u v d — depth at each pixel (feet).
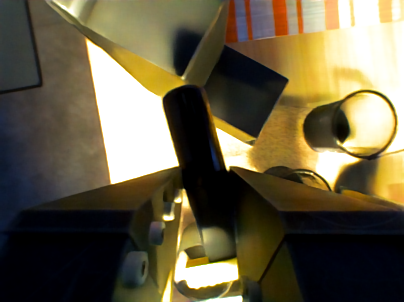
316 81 1.201
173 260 0.286
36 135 4.588
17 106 4.576
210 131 0.381
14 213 4.702
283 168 1.118
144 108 1.255
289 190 0.190
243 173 0.306
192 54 0.533
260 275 0.176
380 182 1.213
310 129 1.116
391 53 1.175
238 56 0.836
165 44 0.536
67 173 4.598
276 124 1.210
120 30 0.541
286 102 1.215
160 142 1.247
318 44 1.191
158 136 1.246
